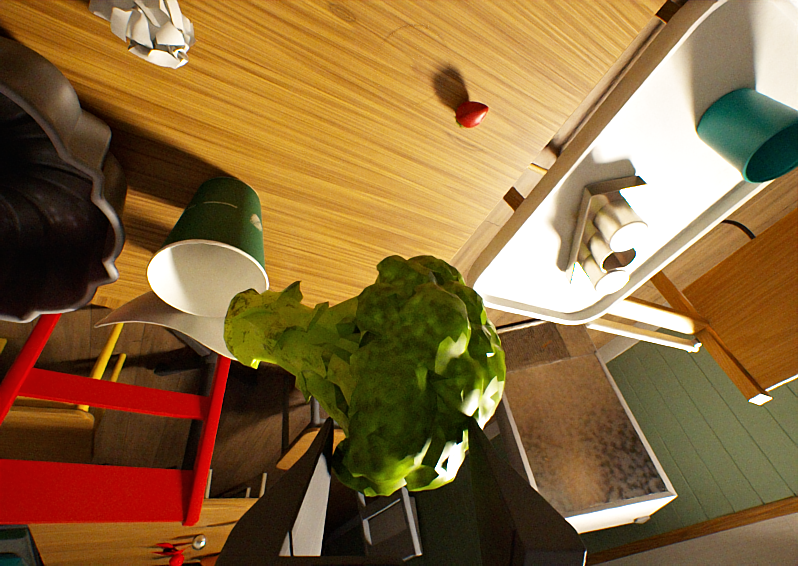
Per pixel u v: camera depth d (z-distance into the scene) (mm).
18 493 646
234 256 392
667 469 1859
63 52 285
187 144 346
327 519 4276
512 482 157
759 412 1625
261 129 346
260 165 370
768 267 702
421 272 216
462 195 430
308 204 410
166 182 369
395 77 330
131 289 459
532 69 341
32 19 269
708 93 386
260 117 338
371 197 415
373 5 290
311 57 310
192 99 319
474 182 419
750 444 1626
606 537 2022
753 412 1641
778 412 1576
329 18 292
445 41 315
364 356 181
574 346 1837
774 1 331
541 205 443
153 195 376
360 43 307
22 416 1149
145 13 249
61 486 681
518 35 319
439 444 194
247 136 348
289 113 339
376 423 168
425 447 184
